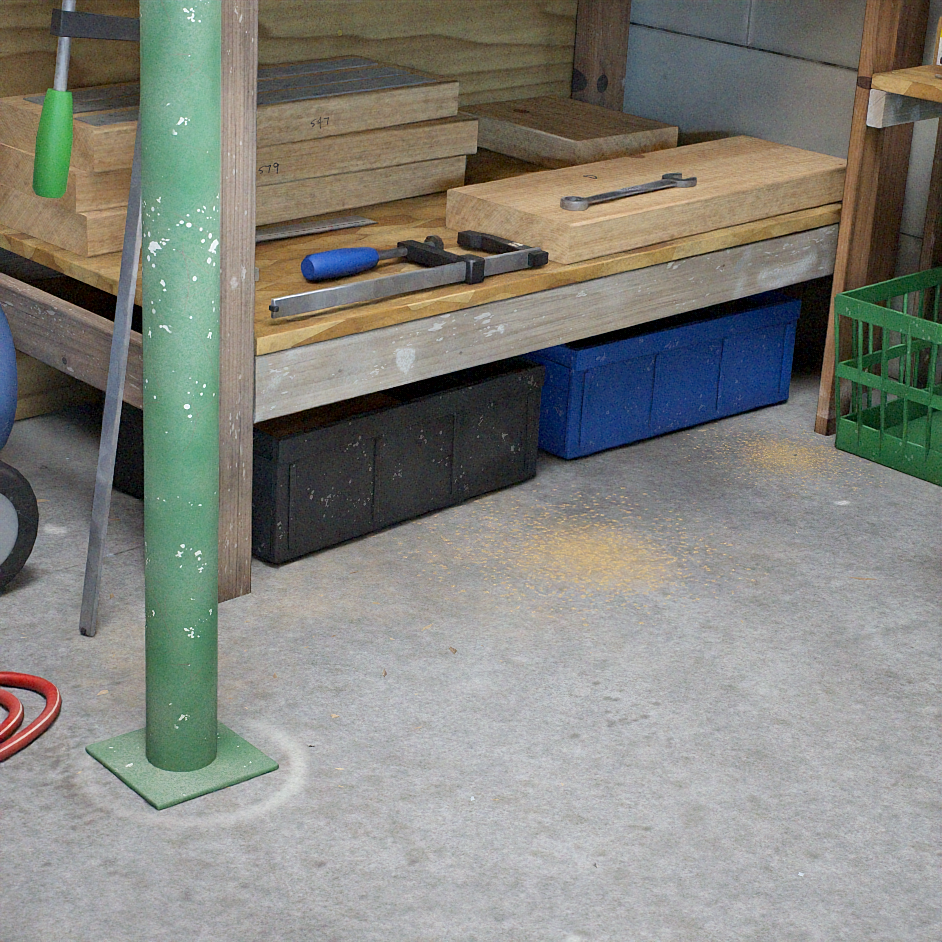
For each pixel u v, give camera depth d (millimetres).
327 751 1761
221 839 1621
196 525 1626
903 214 2692
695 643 1996
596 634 2003
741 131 2859
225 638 1953
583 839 1649
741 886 1597
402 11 2696
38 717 1765
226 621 1988
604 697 1880
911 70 2431
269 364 1976
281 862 1595
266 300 2072
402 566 2130
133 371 1998
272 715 1816
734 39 2833
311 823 1650
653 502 2332
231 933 1503
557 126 2720
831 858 1642
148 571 1650
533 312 2221
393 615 2019
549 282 2223
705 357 2534
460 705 1851
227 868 1583
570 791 1719
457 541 2199
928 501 2379
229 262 1903
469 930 1522
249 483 2005
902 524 2309
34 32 2320
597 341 2828
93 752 1728
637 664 1947
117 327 1867
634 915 1552
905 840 1673
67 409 2518
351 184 2422
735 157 2599
